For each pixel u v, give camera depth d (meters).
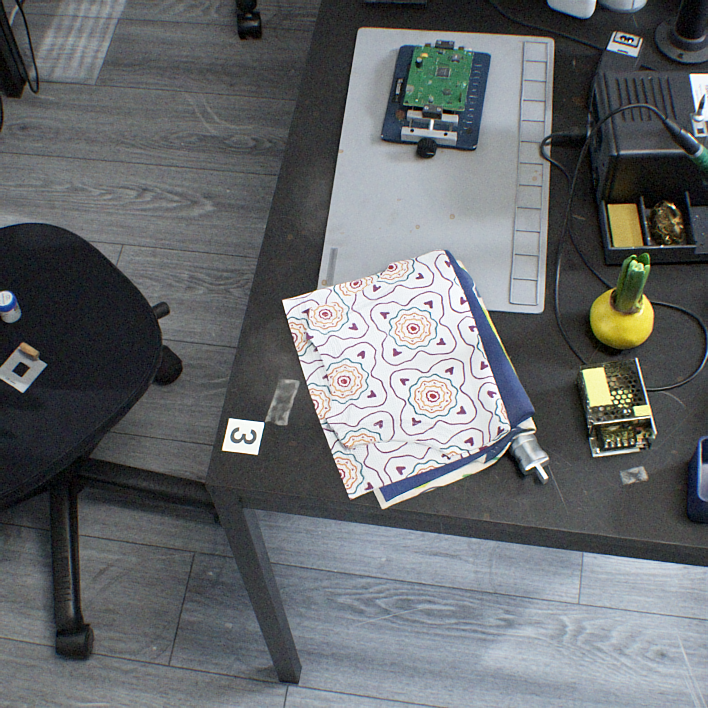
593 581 1.910
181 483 1.917
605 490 1.187
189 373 2.139
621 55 1.398
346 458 1.218
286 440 1.236
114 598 1.948
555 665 1.850
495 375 1.242
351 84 1.456
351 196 1.374
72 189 2.355
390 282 1.302
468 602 1.908
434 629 1.890
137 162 2.376
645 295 1.291
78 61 2.520
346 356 1.264
